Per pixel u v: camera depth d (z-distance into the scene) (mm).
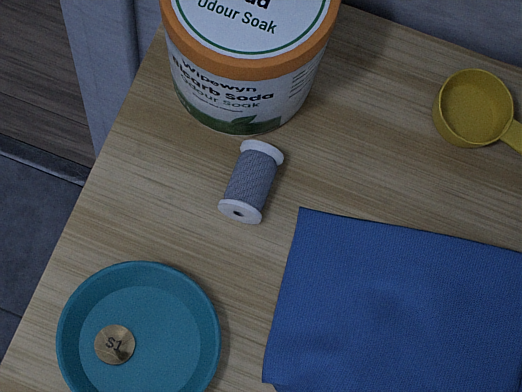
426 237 664
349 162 684
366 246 663
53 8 1609
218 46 583
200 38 585
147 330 649
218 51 583
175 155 685
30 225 1514
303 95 664
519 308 653
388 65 703
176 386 640
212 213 674
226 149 686
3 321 1475
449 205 676
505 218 673
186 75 627
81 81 1028
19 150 1543
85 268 664
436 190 678
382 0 715
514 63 722
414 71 701
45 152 1543
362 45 707
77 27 913
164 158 685
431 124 691
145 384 640
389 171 682
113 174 682
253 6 590
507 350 647
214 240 669
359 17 712
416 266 659
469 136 684
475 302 655
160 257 666
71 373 631
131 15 868
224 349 650
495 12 677
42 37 1596
